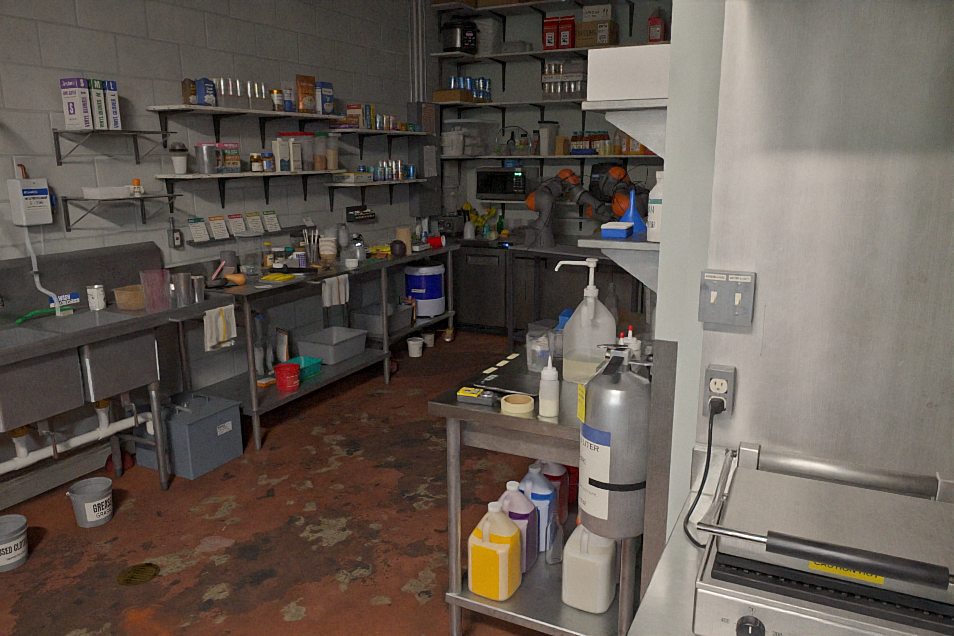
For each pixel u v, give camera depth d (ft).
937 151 4.049
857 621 3.063
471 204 23.767
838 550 2.899
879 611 3.116
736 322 4.620
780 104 4.362
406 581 8.995
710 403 4.688
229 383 14.384
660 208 5.618
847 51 4.148
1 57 10.315
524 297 20.542
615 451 5.333
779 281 4.572
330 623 8.196
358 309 18.847
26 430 9.837
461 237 21.570
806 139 4.337
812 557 2.933
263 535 10.110
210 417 12.060
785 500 3.632
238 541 9.956
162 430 11.285
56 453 9.540
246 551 9.703
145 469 12.273
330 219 17.431
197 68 13.433
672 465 5.170
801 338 4.582
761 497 3.665
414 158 20.177
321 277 14.038
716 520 3.910
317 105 15.547
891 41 4.042
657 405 5.124
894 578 2.818
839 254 4.383
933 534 3.299
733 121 4.503
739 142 4.512
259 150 15.073
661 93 5.452
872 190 4.234
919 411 4.360
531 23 21.589
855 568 2.869
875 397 4.456
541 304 20.343
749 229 4.590
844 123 4.229
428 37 20.651
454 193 22.967
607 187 17.605
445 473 12.042
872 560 2.841
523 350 8.647
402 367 18.086
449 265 19.883
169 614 8.377
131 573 9.210
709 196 4.673
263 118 14.940
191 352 13.967
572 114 21.587
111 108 11.252
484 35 21.451
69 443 10.471
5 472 9.682
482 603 7.218
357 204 18.362
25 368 9.166
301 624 8.182
